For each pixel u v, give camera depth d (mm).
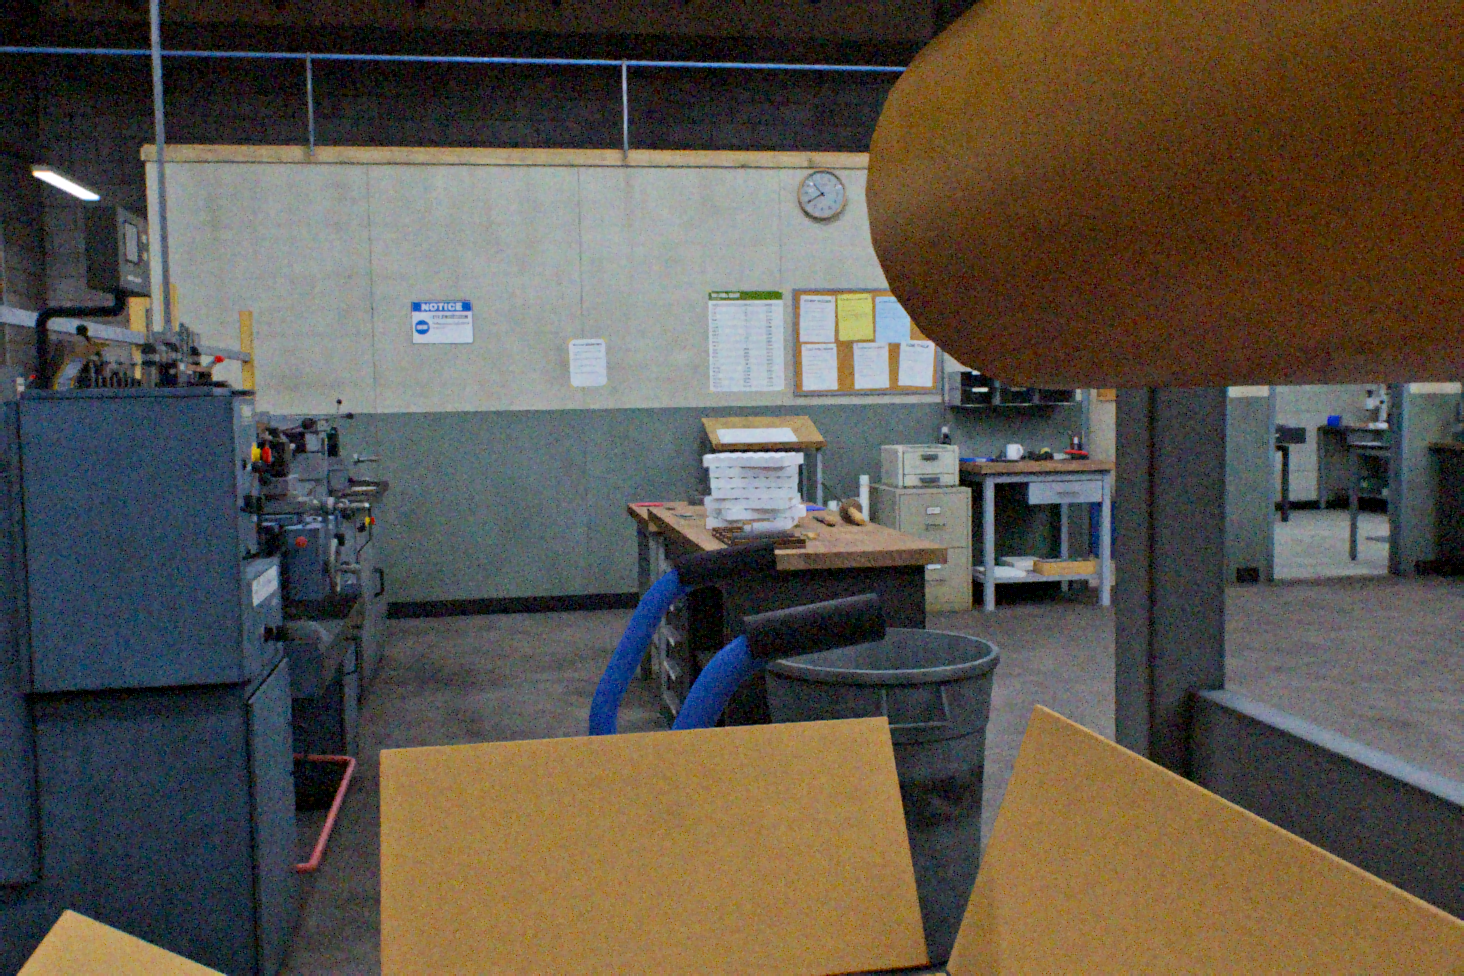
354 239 7993
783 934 548
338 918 3432
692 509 4945
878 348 8537
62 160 12086
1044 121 349
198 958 2775
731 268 8367
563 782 561
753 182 8355
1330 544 11124
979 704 3069
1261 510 9046
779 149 13119
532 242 8161
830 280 8472
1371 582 8953
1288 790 577
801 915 552
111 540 2640
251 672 2782
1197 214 294
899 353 8562
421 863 537
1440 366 283
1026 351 452
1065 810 509
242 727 2760
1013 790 552
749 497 4152
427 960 522
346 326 8017
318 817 4272
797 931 549
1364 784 526
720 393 8404
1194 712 654
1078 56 327
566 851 548
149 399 2635
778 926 549
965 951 547
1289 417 14166
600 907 541
